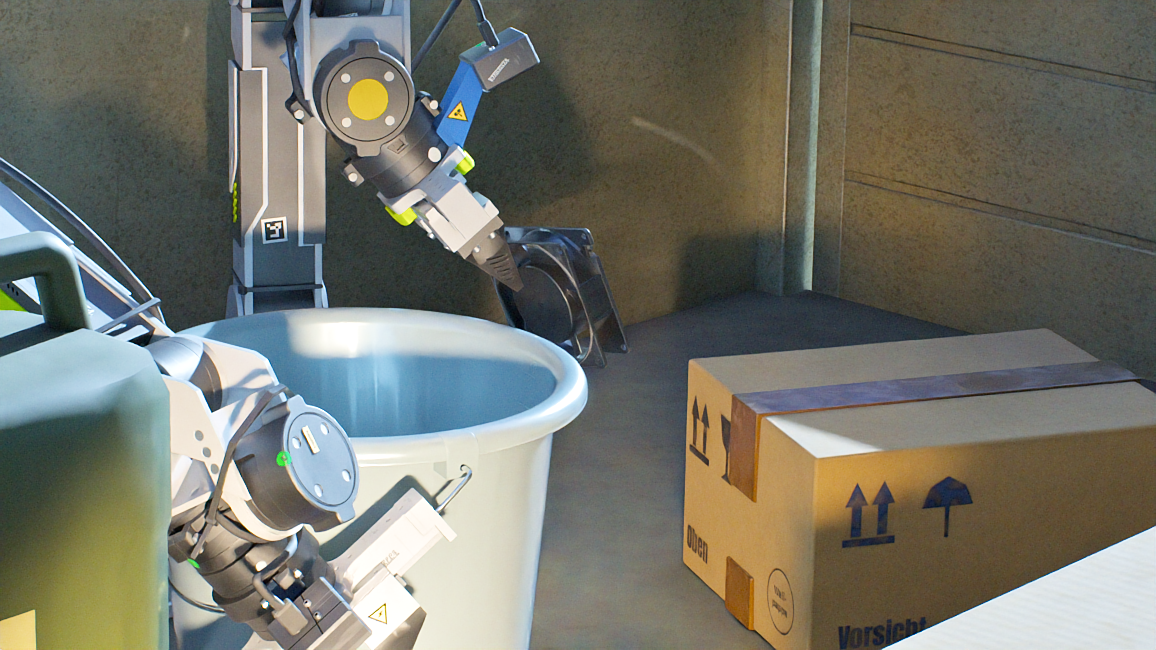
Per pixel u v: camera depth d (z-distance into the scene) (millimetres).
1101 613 1867
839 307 3230
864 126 3201
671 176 3163
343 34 2201
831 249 3257
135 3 2654
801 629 2345
